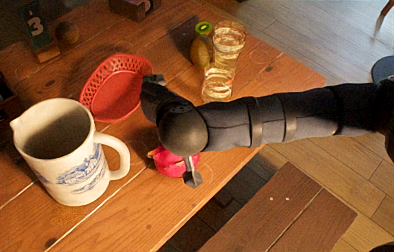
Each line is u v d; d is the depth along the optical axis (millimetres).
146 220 786
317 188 1169
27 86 988
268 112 460
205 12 1180
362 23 2356
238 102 471
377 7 2473
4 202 798
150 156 874
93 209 796
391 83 457
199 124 461
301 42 2217
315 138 1820
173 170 786
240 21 2309
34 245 748
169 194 821
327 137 1826
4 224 770
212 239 1070
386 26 2354
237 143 472
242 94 987
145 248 752
